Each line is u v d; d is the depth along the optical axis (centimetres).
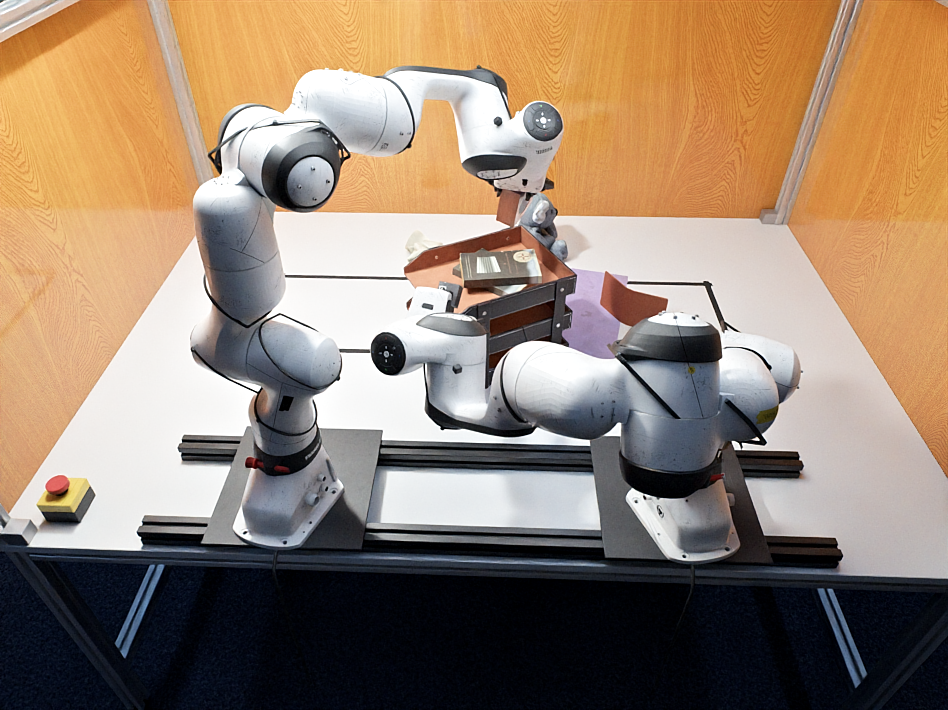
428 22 186.1
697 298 186.7
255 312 100.3
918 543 126.9
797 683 184.2
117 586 208.2
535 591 205.7
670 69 191.2
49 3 137.9
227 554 126.7
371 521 131.7
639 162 209.4
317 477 125.4
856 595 203.8
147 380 163.1
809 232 201.5
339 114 92.8
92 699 182.6
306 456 121.7
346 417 153.1
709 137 203.4
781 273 195.7
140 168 180.8
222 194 90.6
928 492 135.8
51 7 137.2
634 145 206.0
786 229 214.5
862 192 173.0
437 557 125.5
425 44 189.8
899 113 157.9
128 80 173.9
